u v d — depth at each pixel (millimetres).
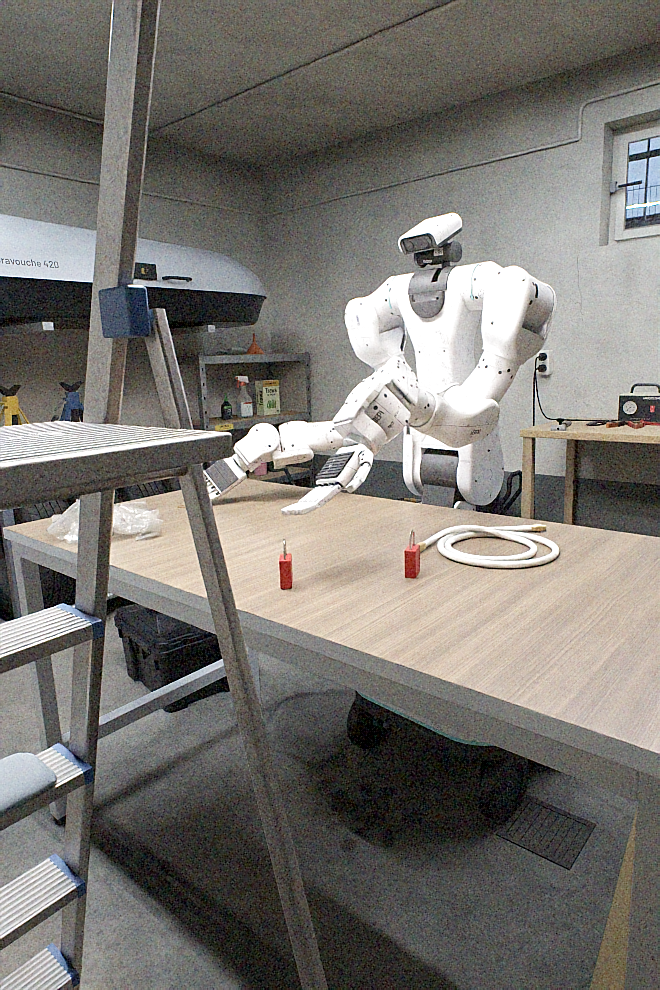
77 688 779
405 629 857
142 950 1280
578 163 2813
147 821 1642
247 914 1354
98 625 696
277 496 1729
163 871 1478
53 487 386
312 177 3759
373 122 3306
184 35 2362
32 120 2930
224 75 2703
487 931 1294
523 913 1332
